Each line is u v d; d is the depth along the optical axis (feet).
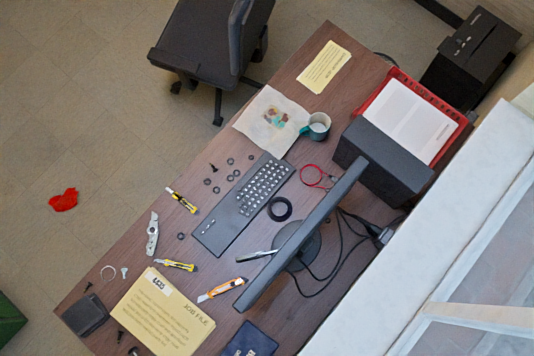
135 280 4.906
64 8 8.643
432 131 5.218
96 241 7.450
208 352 4.703
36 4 8.678
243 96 8.101
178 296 4.819
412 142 5.186
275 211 5.088
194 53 6.617
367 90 5.463
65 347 7.016
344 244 4.982
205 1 6.878
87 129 7.974
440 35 8.384
